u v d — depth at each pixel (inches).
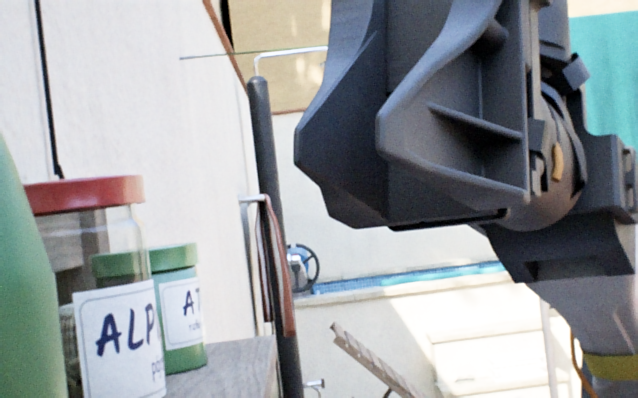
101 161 57.44
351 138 15.31
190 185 104.06
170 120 93.15
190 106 113.91
